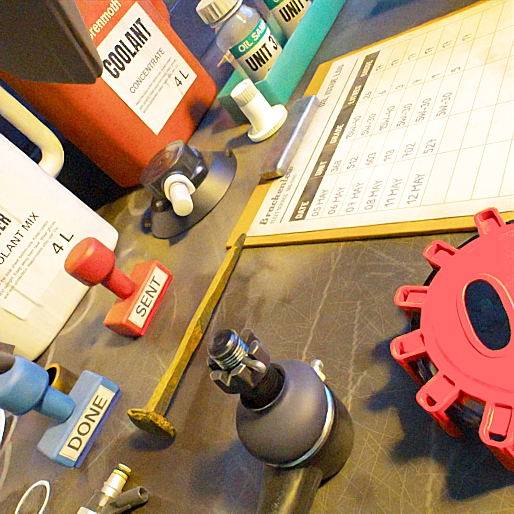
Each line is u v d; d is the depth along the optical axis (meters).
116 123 0.528
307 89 0.471
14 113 0.498
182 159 0.452
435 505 0.190
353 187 0.333
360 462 0.218
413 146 0.321
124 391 0.362
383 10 0.482
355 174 0.341
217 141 0.541
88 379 0.355
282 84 0.483
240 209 0.419
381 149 0.340
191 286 0.393
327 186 0.353
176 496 0.271
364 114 0.380
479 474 0.187
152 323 0.395
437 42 0.378
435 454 0.201
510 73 0.306
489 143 0.281
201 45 0.788
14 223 0.454
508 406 0.166
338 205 0.331
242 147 0.492
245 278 0.355
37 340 0.472
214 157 0.473
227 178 0.457
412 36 0.407
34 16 0.055
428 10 0.427
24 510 0.349
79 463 0.339
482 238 0.212
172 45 0.576
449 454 0.198
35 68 0.063
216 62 0.721
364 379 0.243
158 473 0.290
